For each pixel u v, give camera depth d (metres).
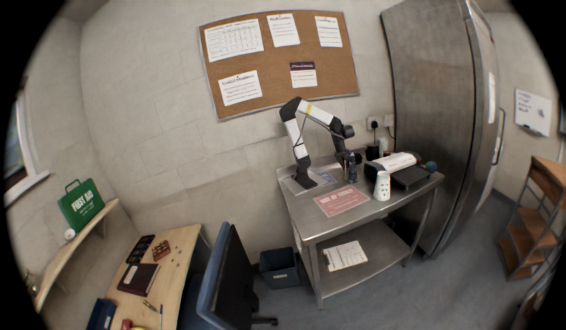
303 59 0.754
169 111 0.712
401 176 0.671
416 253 1.081
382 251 1.025
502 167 0.901
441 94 0.572
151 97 0.646
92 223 0.403
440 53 0.451
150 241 0.820
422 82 0.665
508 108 0.599
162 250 0.722
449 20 0.275
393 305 0.783
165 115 0.713
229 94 0.753
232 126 0.837
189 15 0.503
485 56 0.237
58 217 0.248
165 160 0.810
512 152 0.695
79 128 0.448
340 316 0.845
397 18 0.563
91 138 0.571
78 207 0.358
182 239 0.836
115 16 0.286
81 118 0.456
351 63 0.807
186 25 0.529
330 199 0.700
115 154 0.687
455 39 0.317
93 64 0.379
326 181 0.831
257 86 0.769
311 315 0.902
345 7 0.639
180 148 0.809
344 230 0.554
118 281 0.501
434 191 0.679
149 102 0.654
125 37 0.413
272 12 0.600
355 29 0.719
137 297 0.441
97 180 0.616
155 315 0.380
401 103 0.903
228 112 0.792
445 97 0.554
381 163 0.735
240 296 0.545
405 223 1.159
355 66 0.816
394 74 0.850
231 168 0.931
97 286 0.363
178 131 0.770
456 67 0.403
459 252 0.859
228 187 0.974
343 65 0.805
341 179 0.837
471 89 0.377
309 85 0.822
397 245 1.023
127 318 0.320
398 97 0.908
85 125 0.502
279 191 1.064
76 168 0.434
